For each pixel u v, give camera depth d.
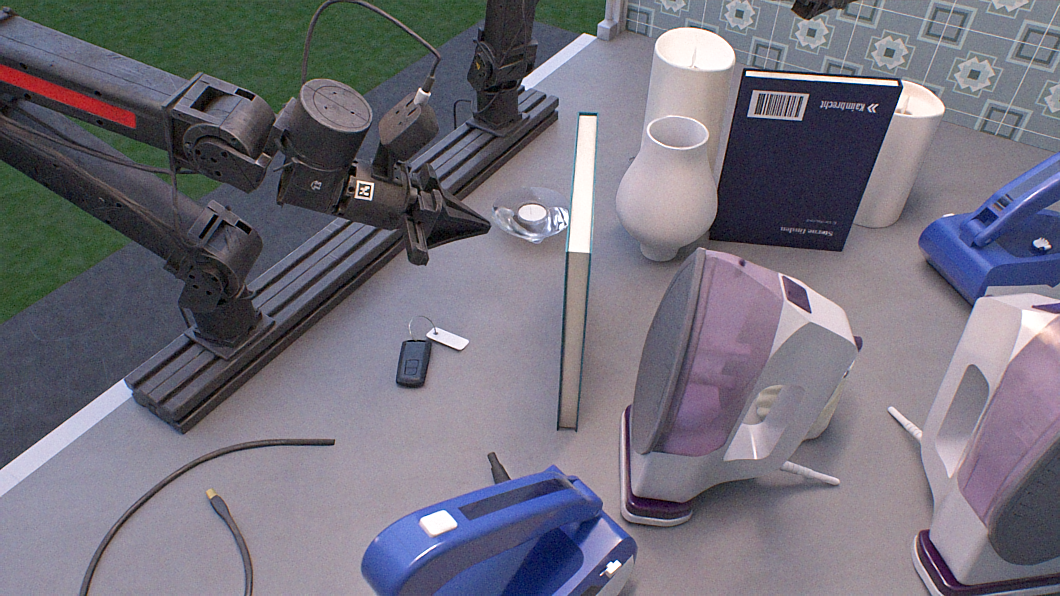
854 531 0.752
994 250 0.916
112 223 0.758
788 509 0.768
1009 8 1.126
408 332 0.936
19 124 0.666
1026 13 1.118
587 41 1.468
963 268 0.925
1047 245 0.918
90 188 0.730
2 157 0.720
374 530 0.752
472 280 1.000
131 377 0.834
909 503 0.773
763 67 1.384
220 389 0.853
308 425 0.839
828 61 1.314
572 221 0.692
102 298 2.136
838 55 1.299
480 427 0.837
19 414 1.859
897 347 0.919
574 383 0.783
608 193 1.130
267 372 0.892
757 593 0.708
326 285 0.935
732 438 0.698
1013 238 0.939
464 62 3.071
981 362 0.670
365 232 1.005
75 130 0.737
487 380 0.883
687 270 0.616
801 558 0.732
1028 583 0.686
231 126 0.661
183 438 0.828
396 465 0.804
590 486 0.786
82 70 0.652
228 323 0.838
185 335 0.874
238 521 0.759
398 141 0.683
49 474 0.797
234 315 0.837
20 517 0.762
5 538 0.747
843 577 0.719
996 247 0.921
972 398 0.717
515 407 0.856
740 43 1.382
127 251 2.273
